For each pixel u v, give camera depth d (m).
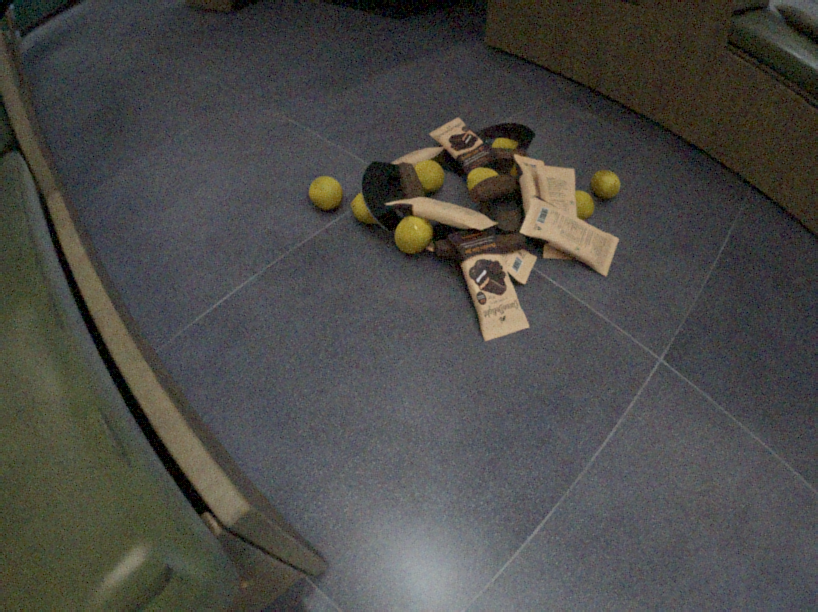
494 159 0.926
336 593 0.520
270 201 0.909
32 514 0.156
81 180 0.982
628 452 0.640
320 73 1.249
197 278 0.793
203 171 0.972
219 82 1.246
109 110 1.207
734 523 0.567
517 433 0.656
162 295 0.769
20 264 0.239
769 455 0.628
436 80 1.226
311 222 0.875
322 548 0.554
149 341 0.714
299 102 1.143
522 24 1.245
